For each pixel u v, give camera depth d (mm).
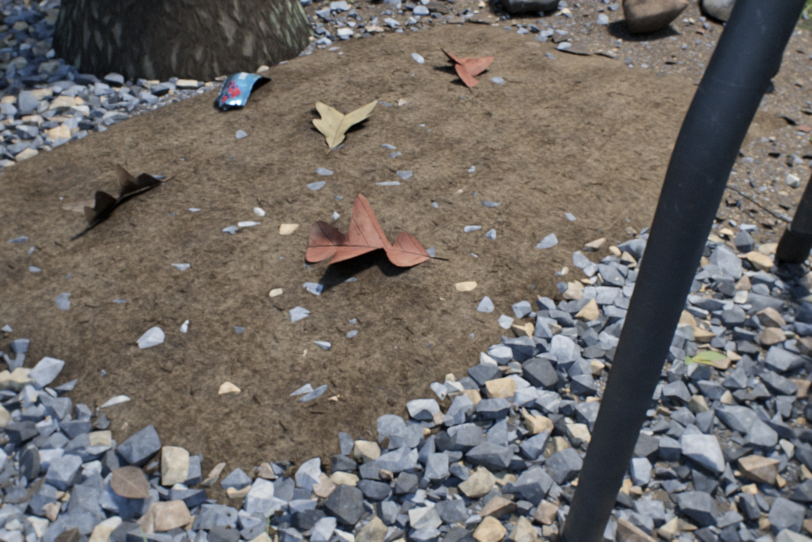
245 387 606
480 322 676
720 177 294
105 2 1075
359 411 589
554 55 1192
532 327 680
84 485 537
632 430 388
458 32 1264
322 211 815
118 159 897
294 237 775
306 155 914
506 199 843
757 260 765
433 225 798
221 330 660
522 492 536
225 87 1022
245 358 633
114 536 503
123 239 766
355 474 555
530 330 679
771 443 571
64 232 774
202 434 568
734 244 804
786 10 273
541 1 1353
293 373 620
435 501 536
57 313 673
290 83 1082
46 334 653
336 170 886
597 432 402
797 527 516
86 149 915
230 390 600
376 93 1061
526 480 539
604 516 437
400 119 995
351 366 628
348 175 878
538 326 674
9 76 1100
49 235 769
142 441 559
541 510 527
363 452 559
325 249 754
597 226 804
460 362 639
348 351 642
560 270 744
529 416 596
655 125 1001
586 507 435
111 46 1092
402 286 715
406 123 988
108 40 1091
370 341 653
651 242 324
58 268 725
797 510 523
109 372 617
